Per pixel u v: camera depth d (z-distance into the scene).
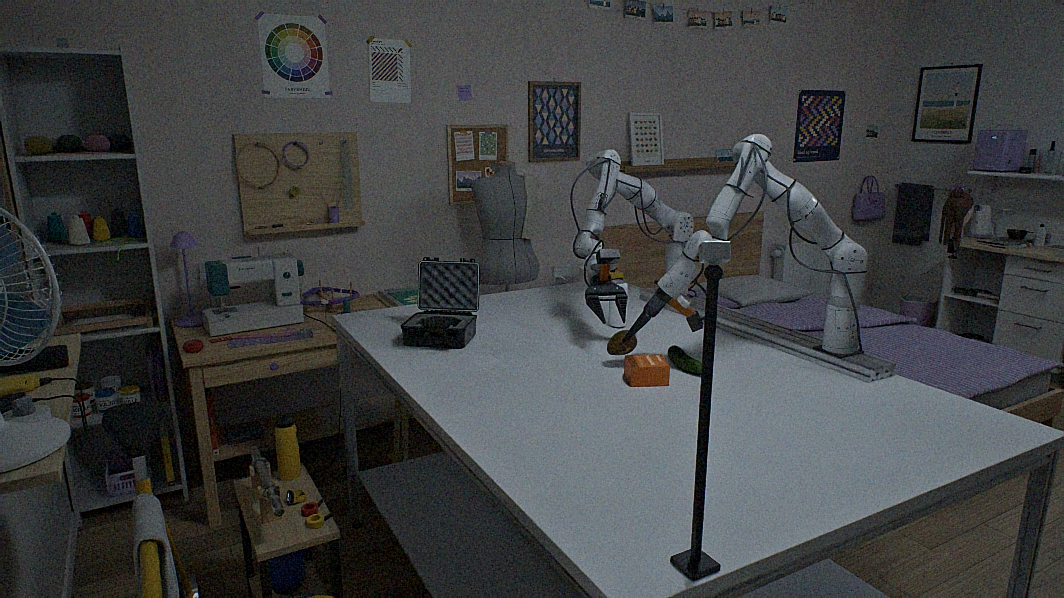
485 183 3.498
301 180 3.352
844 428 1.713
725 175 4.734
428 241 3.767
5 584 1.647
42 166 2.839
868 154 5.429
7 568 1.688
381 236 3.631
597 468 1.523
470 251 3.905
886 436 1.670
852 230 5.532
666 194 4.515
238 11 3.086
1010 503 3.059
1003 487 3.190
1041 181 4.656
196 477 3.300
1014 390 3.256
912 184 5.330
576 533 1.288
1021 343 4.524
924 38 5.199
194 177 3.141
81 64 2.831
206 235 3.217
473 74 3.690
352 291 3.474
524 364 2.157
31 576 1.943
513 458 1.569
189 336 2.971
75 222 2.724
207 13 3.030
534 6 3.779
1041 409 3.362
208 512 2.877
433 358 2.212
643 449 1.609
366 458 3.477
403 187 3.633
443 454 3.022
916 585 2.531
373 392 3.797
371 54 3.406
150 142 3.028
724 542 1.259
